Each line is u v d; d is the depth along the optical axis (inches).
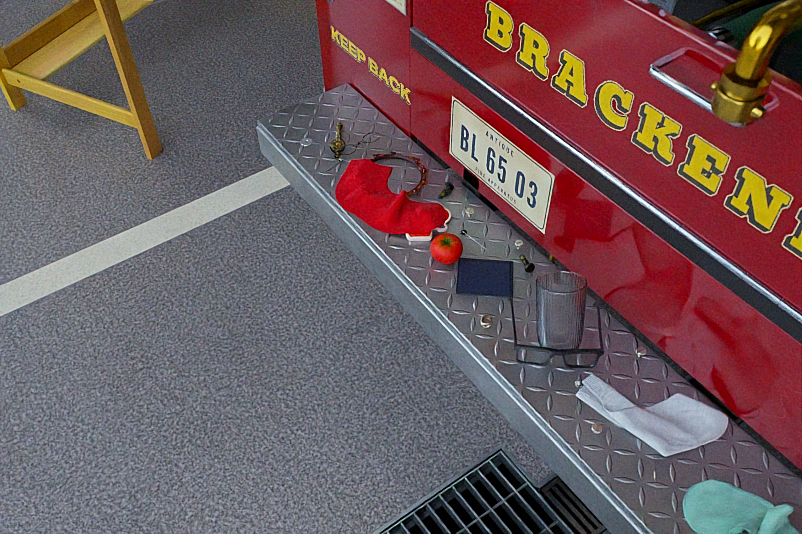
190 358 75.83
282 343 76.92
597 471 45.40
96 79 106.77
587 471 45.88
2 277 83.02
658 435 46.38
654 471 45.29
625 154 45.14
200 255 84.89
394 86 64.41
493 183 58.35
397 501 65.88
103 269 83.65
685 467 45.55
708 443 46.57
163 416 71.57
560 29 45.00
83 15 107.05
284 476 67.49
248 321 78.79
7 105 102.96
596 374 49.86
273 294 81.12
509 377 49.75
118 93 104.63
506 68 50.82
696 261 44.26
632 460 45.86
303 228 87.52
